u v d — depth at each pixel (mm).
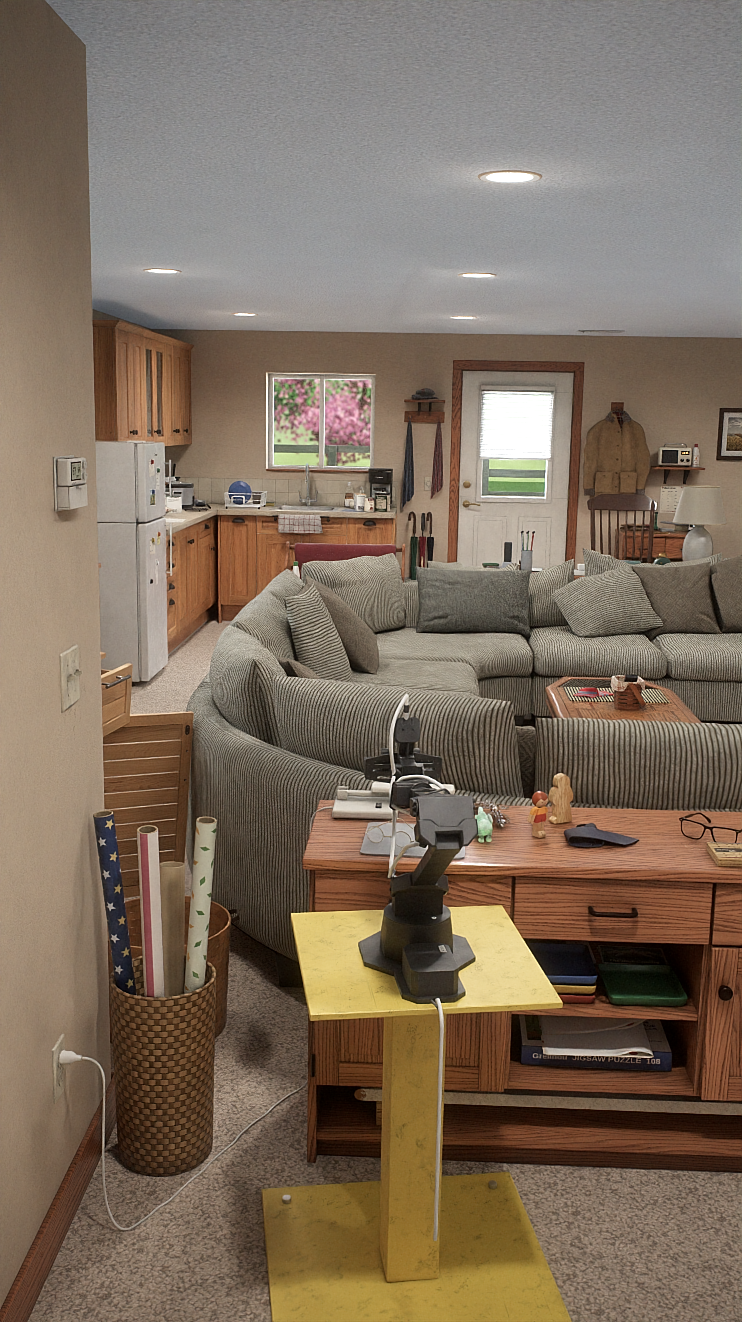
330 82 2677
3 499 2032
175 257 5621
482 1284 2332
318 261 5671
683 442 10105
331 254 5426
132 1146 2663
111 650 7470
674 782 3018
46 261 2227
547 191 3878
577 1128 2744
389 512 9753
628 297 7002
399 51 2445
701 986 2609
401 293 7005
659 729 3064
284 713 3485
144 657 7469
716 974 2576
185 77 2658
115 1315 2252
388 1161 2293
